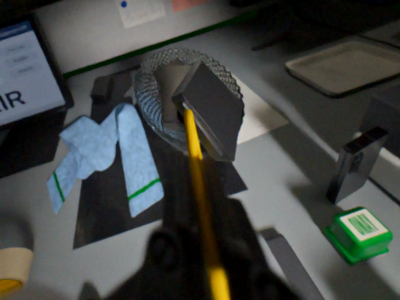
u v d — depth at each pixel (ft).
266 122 1.110
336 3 2.089
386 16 1.656
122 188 1.007
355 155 0.602
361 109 1.028
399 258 0.599
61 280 0.768
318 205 0.752
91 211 0.952
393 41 1.386
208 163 0.225
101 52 2.128
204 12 2.119
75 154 1.207
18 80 1.320
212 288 0.179
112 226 0.873
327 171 0.837
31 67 1.309
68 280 0.762
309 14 2.043
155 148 1.157
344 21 1.761
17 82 1.323
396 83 1.101
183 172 0.211
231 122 0.533
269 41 1.796
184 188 0.186
